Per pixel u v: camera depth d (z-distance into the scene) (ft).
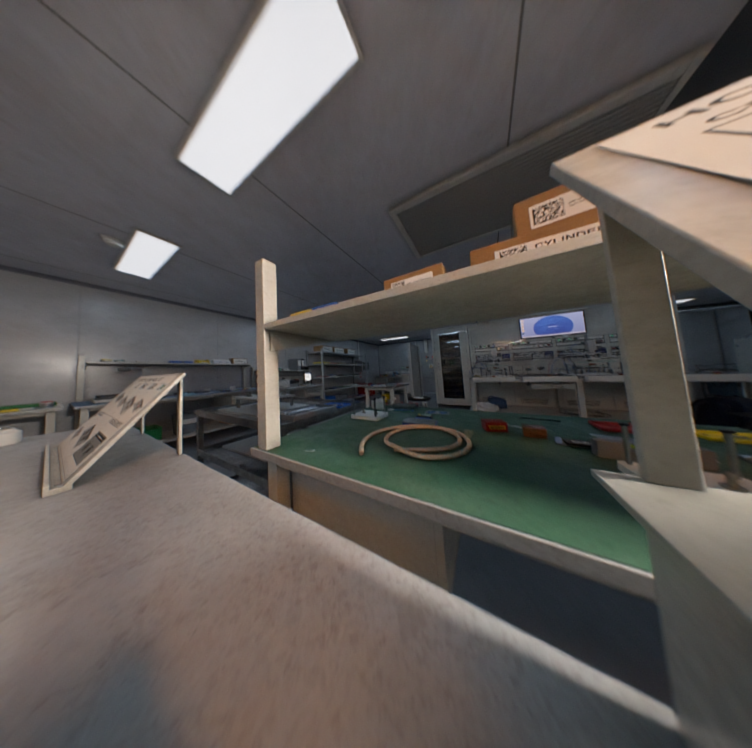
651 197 0.229
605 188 0.282
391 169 3.201
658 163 0.266
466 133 2.748
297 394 12.175
